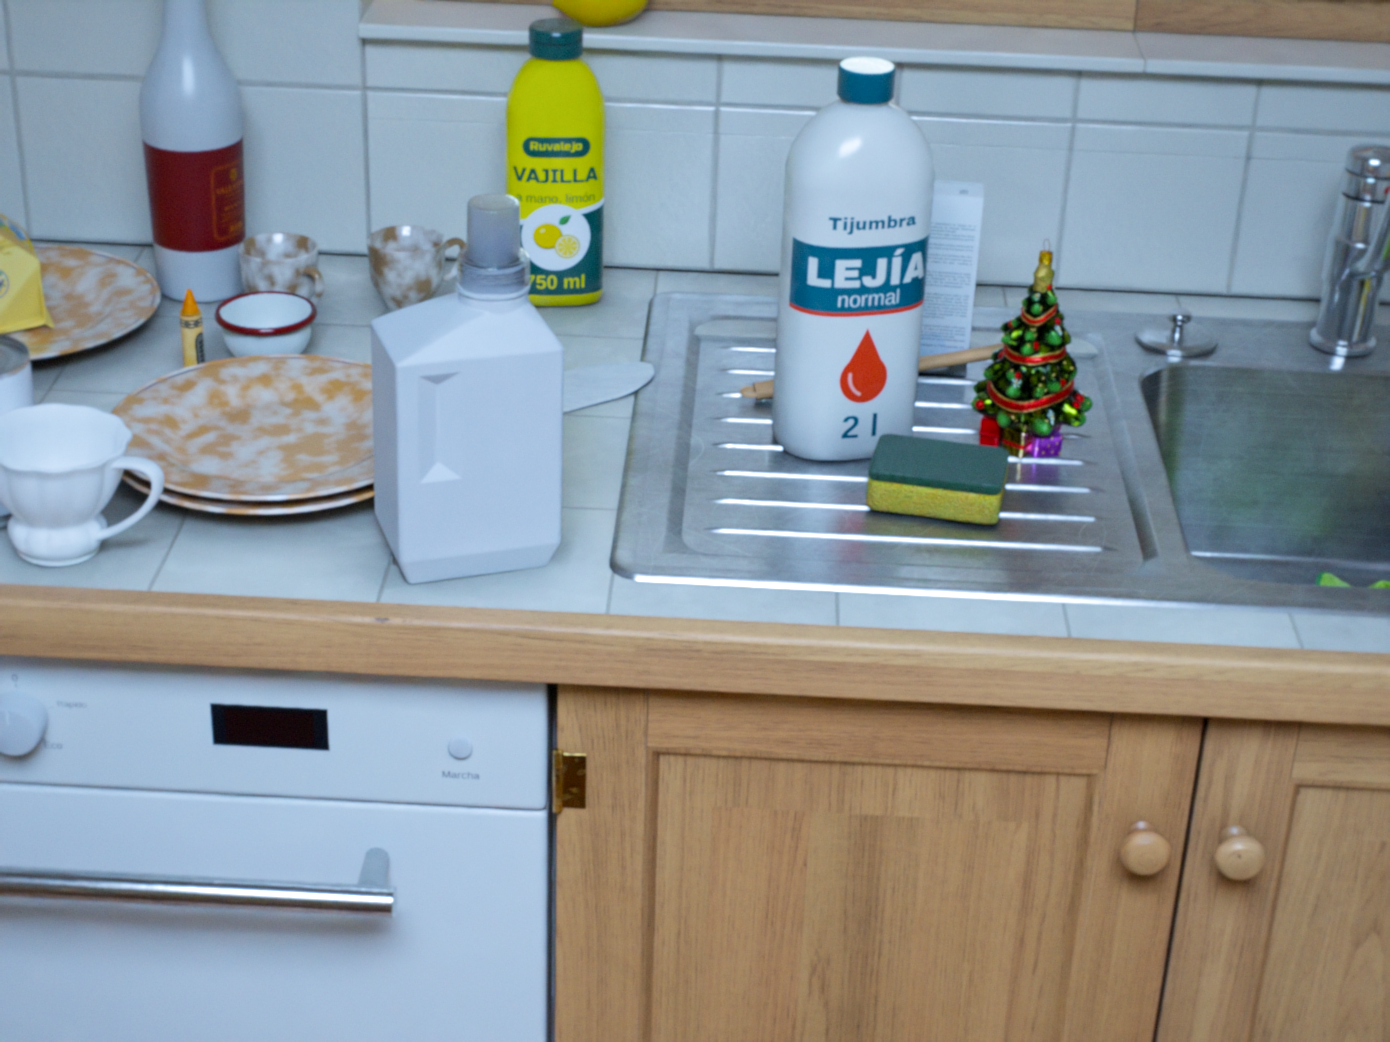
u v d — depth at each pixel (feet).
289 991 5.590
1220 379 6.307
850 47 6.379
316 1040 5.657
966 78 6.471
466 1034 5.629
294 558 5.203
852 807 5.254
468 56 6.501
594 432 5.813
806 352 5.604
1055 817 5.255
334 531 5.319
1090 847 5.274
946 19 6.589
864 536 5.397
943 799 5.241
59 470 4.939
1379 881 5.283
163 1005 5.626
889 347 5.618
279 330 5.979
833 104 5.452
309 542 5.270
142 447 5.444
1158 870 5.166
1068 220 6.651
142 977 5.589
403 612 4.999
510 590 5.110
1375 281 6.268
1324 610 5.135
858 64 5.413
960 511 5.456
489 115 6.578
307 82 6.555
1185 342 6.347
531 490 5.078
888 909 5.376
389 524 5.110
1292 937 5.386
